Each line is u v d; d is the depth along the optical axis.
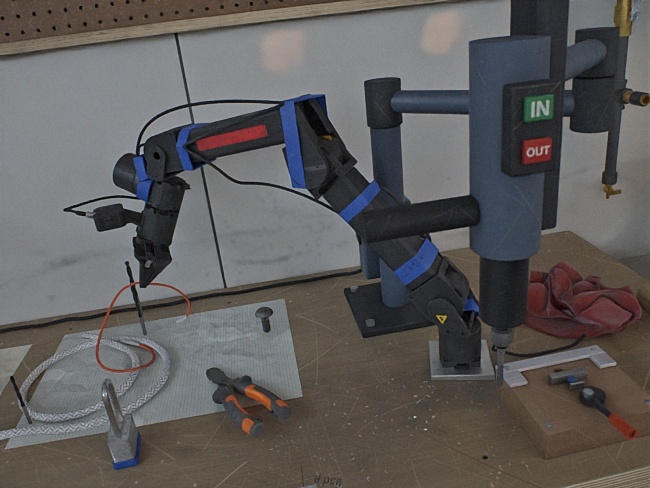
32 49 0.869
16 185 0.973
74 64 0.915
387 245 0.732
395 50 0.991
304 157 0.709
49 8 0.854
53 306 1.071
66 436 0.733
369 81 0.806
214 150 0.778
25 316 1.069
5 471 0.682
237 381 0.777
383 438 0.671
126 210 0.864
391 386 0.762
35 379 0.869
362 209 0.726
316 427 0.702
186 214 1.045
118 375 0.856
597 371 0.685
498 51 0.393
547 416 0.622
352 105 1.016
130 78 0.938
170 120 0.975
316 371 0.813
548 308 0.861
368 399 0.742
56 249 1.029
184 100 0.966
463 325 0.721
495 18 0.997
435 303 0.724
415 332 0.881
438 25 0.986
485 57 0.402
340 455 0.653
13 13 0.848
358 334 0.894
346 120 1.025
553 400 0.646
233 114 0.988
